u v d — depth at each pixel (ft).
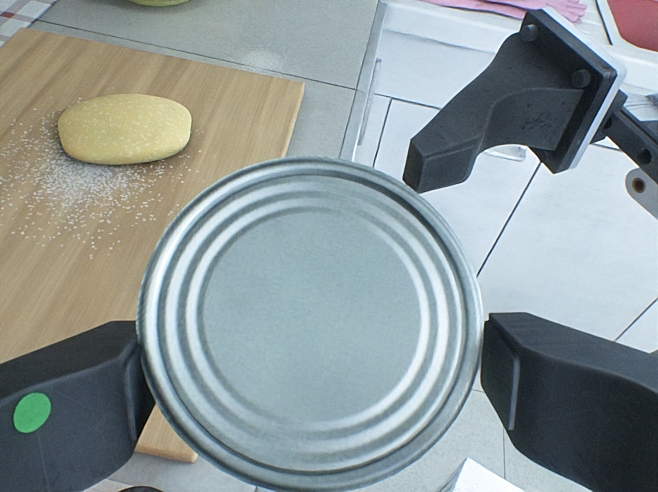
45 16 2.280
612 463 0.299
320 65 2.321
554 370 0.314
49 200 1.569
